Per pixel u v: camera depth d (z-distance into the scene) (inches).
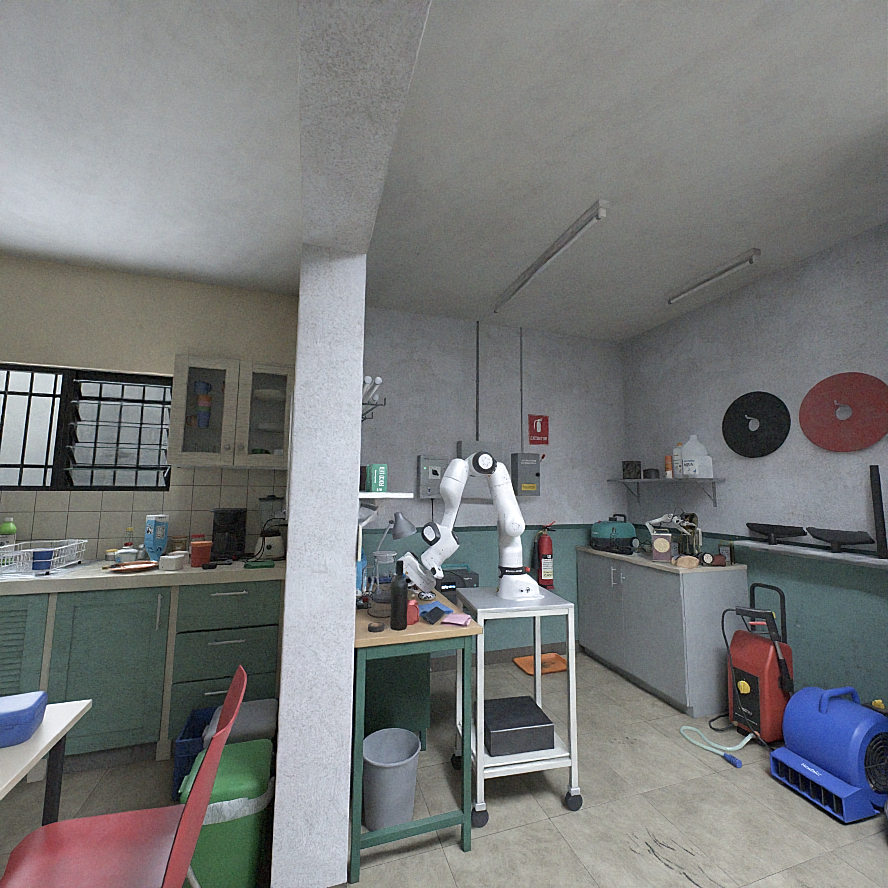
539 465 133.35
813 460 94.00
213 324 111.62
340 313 59.26
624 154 67.47
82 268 103.61
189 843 33.51
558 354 145.14
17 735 38.38
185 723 76.67
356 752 58.01
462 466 76.88
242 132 63.90
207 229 88.25
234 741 63.60
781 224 84.93
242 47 51.48
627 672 117.70
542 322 136.36
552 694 108.36
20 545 94.49
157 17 48.26
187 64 53.63
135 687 80.62
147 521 96.14
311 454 56.10
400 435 124.66
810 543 93.86
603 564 126.23
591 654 132.54
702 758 83.12
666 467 124.82
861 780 67.81
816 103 58.28
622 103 58.53
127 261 101.21
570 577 137.84
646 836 64.38
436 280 109.21
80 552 92.18
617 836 64.33
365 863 59.35
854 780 68.00
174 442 96.01
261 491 111.21
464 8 47.08
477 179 73.23
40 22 48.89
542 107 59.26
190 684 83.19
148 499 103.05
